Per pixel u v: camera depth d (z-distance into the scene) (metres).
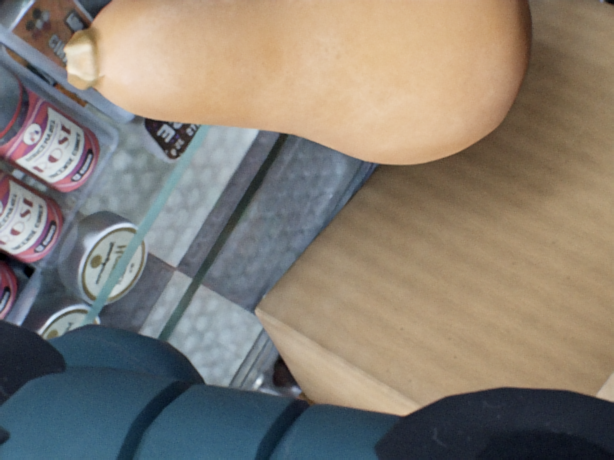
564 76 0.466
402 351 0.423
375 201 0.459
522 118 0.461
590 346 0.406
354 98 0.362
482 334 0.419
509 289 0.425
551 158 0.448
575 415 0.125
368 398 0.435
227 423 0.124
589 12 0.478
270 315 0.445
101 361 0.203
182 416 0.124
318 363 0.443
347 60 0.357
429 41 0.360
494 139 0.459
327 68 0.356
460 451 0.120
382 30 0.357
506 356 0.412
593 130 0.450
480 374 0.411
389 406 0.426
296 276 0.451
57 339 0.212
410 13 0.359
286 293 0.448
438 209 0.450
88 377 0.131
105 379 0.131
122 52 0.339
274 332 0.450
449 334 0.422
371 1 0.357
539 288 0.422
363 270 0.444
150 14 0.340
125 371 0.136
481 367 0.412
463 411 0.126
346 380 0.436
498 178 0.450
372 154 0.384
